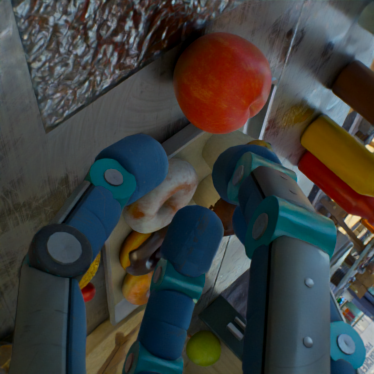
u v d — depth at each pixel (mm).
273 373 106
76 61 415
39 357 124
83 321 137
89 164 527
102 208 156
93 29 404
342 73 865
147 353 181
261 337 112
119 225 653
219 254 1084
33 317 131
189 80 483
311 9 644
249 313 119
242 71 475
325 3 660
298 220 127
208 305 1326
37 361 124
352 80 859
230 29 544
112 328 849
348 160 908
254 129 730
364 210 997
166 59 500
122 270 757
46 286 135
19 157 443
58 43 388
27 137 434
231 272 1264
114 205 160
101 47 425
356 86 856
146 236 677
